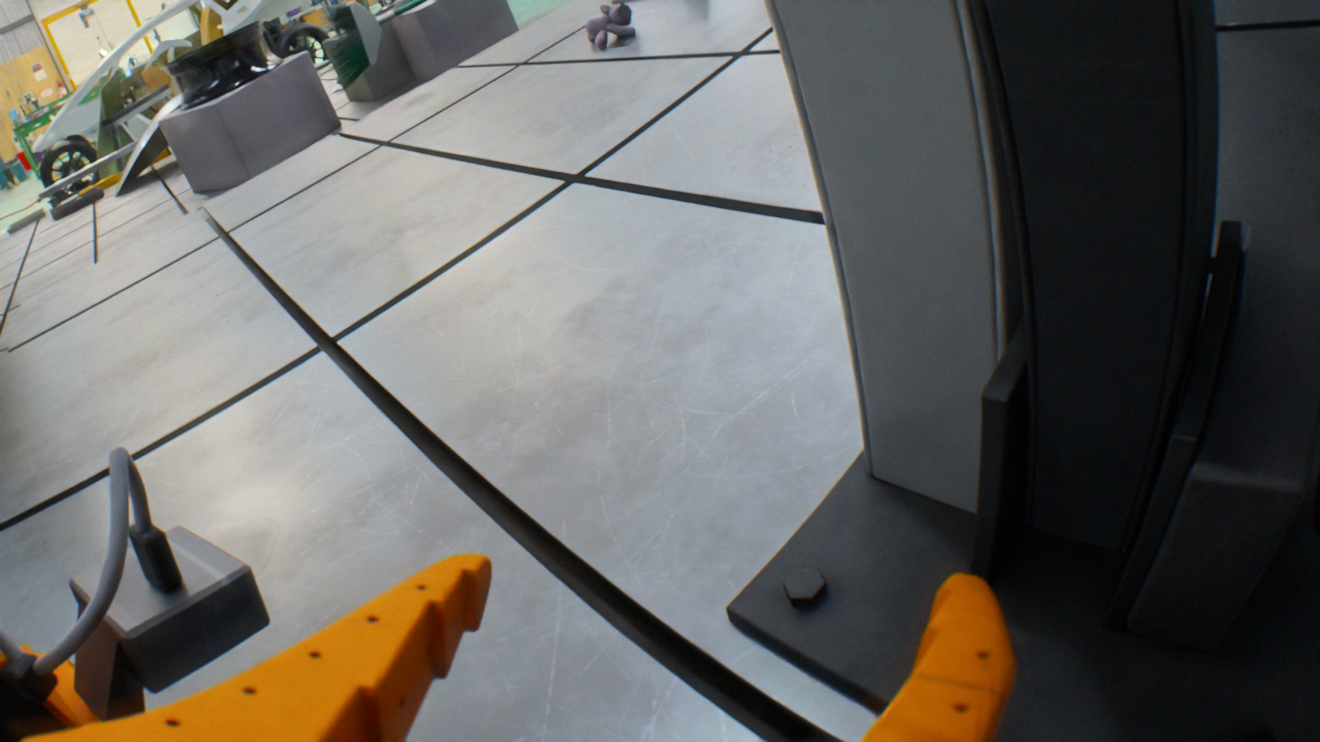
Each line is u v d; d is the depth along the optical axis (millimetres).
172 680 141
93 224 3118
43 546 556
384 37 3064
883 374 274
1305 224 195
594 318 604
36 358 1076
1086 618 145
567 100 1231
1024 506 207
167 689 356
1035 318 166
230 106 2527
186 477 607
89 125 6167
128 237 2572
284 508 518
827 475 333
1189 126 102
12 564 537
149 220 2698
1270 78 309
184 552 178
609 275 659
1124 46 113
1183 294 113
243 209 1458
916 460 268
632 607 342
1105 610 141
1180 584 98
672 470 400
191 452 648
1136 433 136
